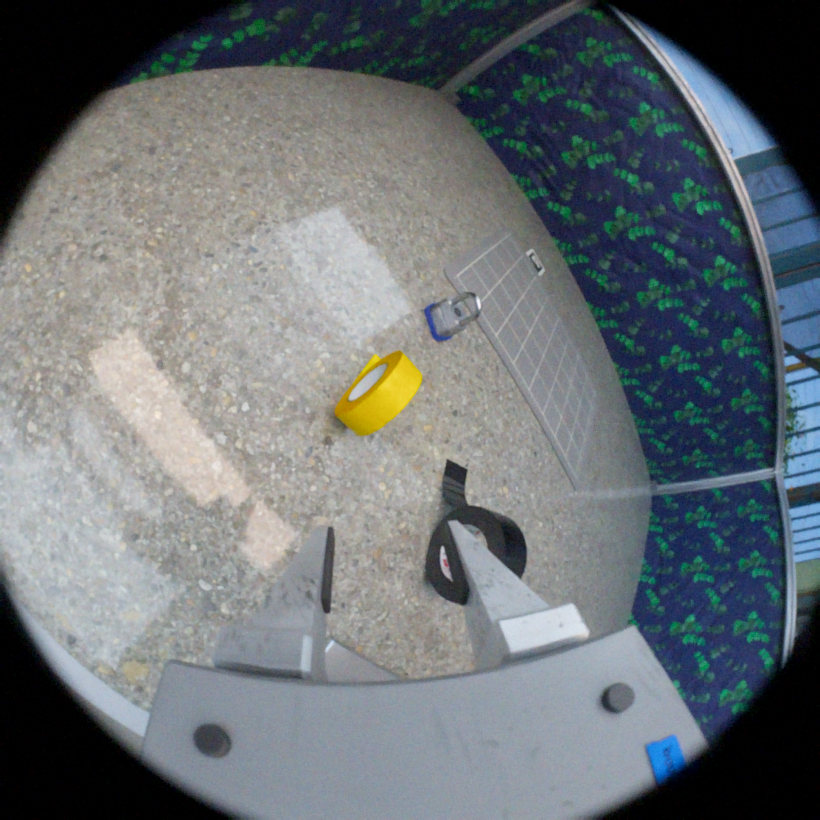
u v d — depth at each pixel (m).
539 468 0.468
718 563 0.646
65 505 0.121
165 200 0.189
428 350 0.359
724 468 0.811
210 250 0.217
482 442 0.390
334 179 0.316
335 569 0.242
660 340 0.751
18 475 0.097
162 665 0.133
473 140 0.617
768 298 0.455
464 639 0.313
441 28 0.332
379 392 0.224
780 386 0.531
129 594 0.137
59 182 0.112
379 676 0.230
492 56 0.462
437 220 0.426
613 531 0.670
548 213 0.723
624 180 0.554
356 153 0.348
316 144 0.307
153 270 0.184
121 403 0.161
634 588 0.786
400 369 0.233
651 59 0.290
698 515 0.828
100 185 0.144
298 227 0.277
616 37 0.291
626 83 0.376
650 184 0.521
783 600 0.378
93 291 0.149
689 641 0.536
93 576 0.122
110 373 0.158
